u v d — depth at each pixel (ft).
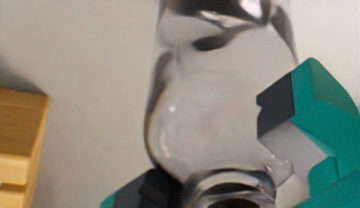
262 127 0.396
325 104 0.365
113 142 0.770
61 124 0.743
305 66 0.411
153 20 0.665
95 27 0.663
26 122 0.670
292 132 0.389
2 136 0.647
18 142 0.647
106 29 0.666
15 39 0.662
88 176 0.802
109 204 0.462
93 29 0.664
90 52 0.682
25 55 0.676
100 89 0.716
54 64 0.687
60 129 0.747
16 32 0.657
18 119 0.670
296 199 0.874
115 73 0.704
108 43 0.677
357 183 0.261
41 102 0.699
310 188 0.317
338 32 0.700
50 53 0.678
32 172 0.702
